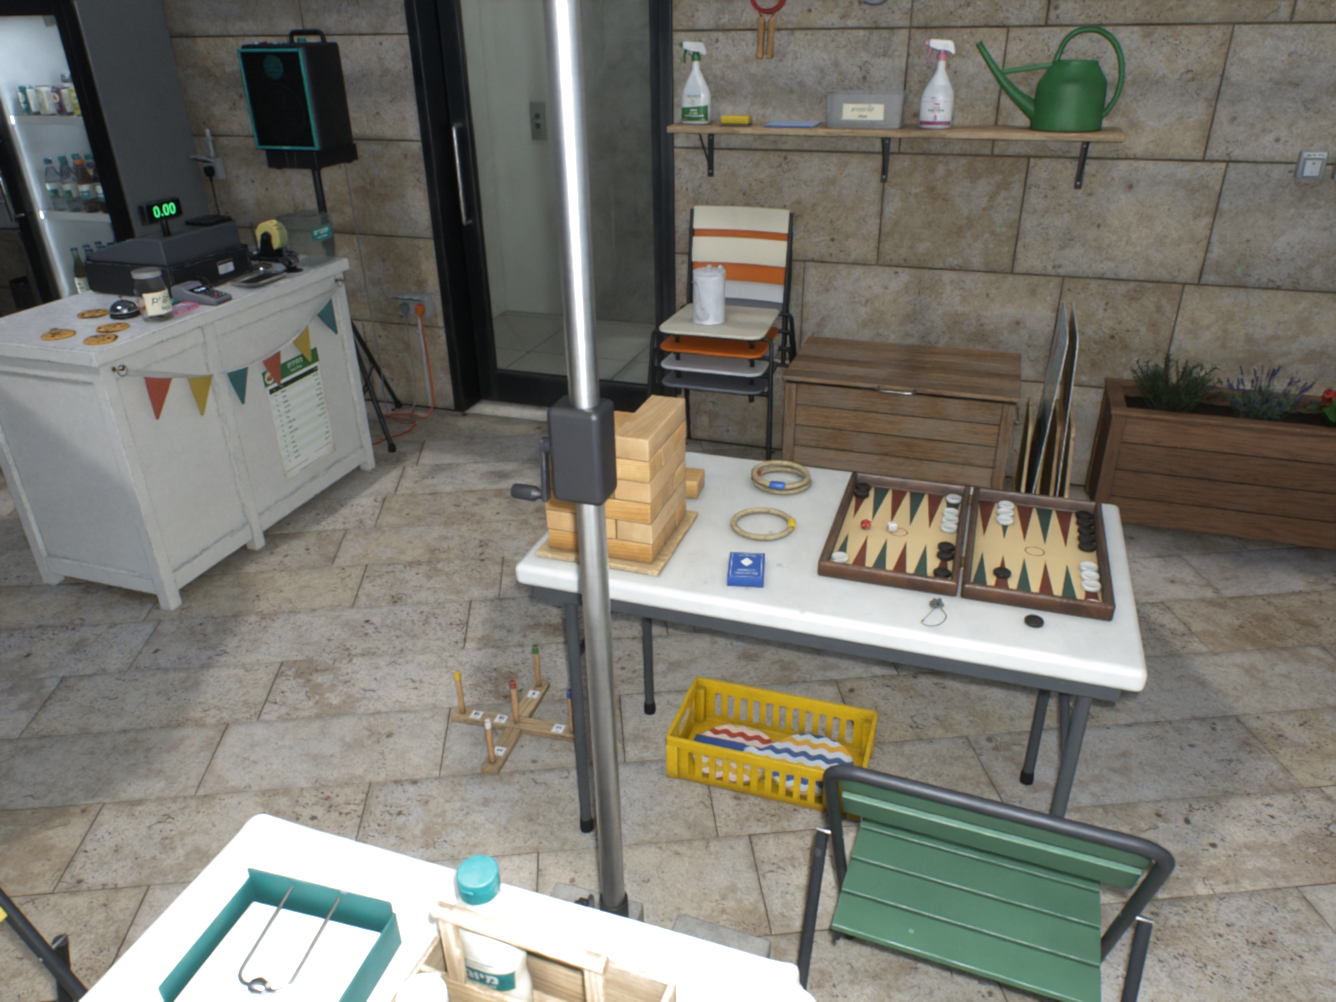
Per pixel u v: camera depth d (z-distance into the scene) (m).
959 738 2.437
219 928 1.053
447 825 2.206
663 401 1.821
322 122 3.585
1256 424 3.067
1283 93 2.956
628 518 1.744
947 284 3.530
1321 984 1.813
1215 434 3.126
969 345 3.601
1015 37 3.121
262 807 2.267
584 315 1.115
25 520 3.065
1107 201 3.242
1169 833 2.147
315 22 3.888
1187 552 3.237
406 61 3.835
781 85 3.417
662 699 2.596
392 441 4.095
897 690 2.613
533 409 4.501
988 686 2.621
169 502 2.978
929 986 1.824
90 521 2.985
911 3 3.179
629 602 1.770
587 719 2.528
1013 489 3.639
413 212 4.123
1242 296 3.234
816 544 1.853
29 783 2.352
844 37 3.284
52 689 2.681
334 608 3.028
